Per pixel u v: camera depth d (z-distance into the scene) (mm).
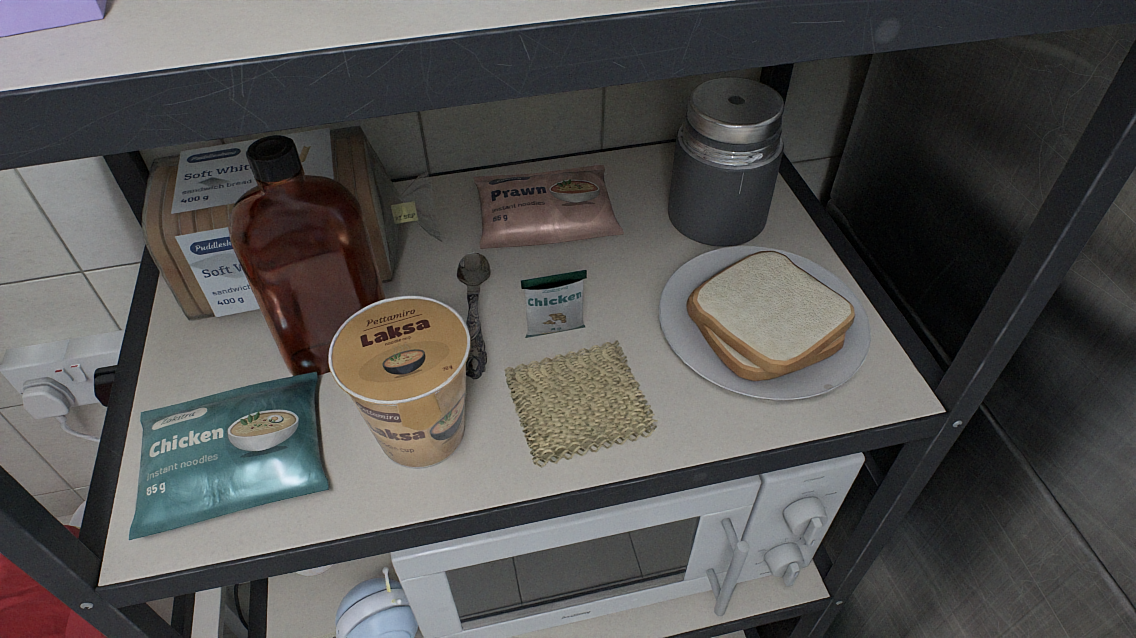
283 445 548
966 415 601
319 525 537
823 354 614
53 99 263
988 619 753
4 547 446
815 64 842
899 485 686
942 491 796
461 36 281
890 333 654
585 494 554
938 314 753
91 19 294
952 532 790
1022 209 619
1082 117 545
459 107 783
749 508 722
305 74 277
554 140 839
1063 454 619
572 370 606
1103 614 603
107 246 808
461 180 812
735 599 868
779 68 791
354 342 515
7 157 274
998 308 521
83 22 295
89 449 1037
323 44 277
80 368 876
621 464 568
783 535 789
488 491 554
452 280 707
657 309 677
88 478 1082
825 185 983
